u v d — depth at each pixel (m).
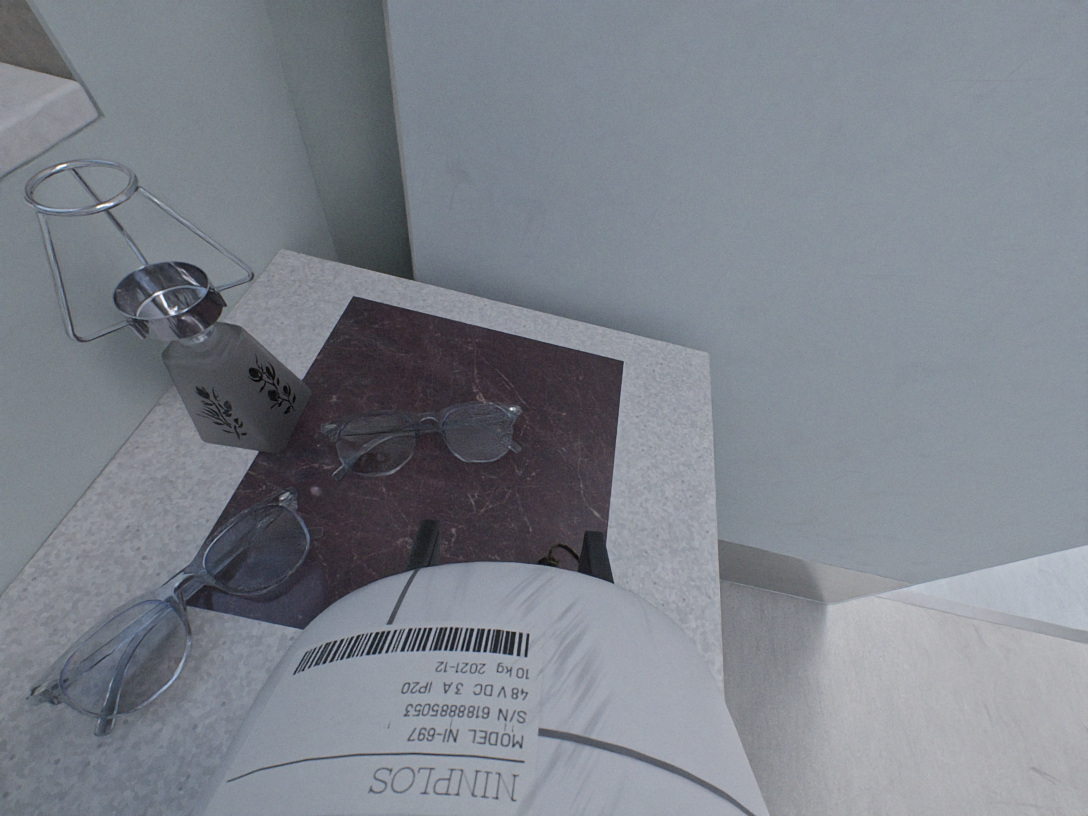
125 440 0.301
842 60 0.259
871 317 0.401
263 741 0.051
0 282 0.213
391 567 0.282
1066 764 1.032
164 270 0.235
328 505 0.297
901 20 0.241
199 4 0.280
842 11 0.242
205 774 0.220
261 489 0.295
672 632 0.071
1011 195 0.301
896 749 0.992
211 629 0.251
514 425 0.352
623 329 0.465
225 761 0.053
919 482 0.606
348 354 0.363
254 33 0.328
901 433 0.527
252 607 0.259
